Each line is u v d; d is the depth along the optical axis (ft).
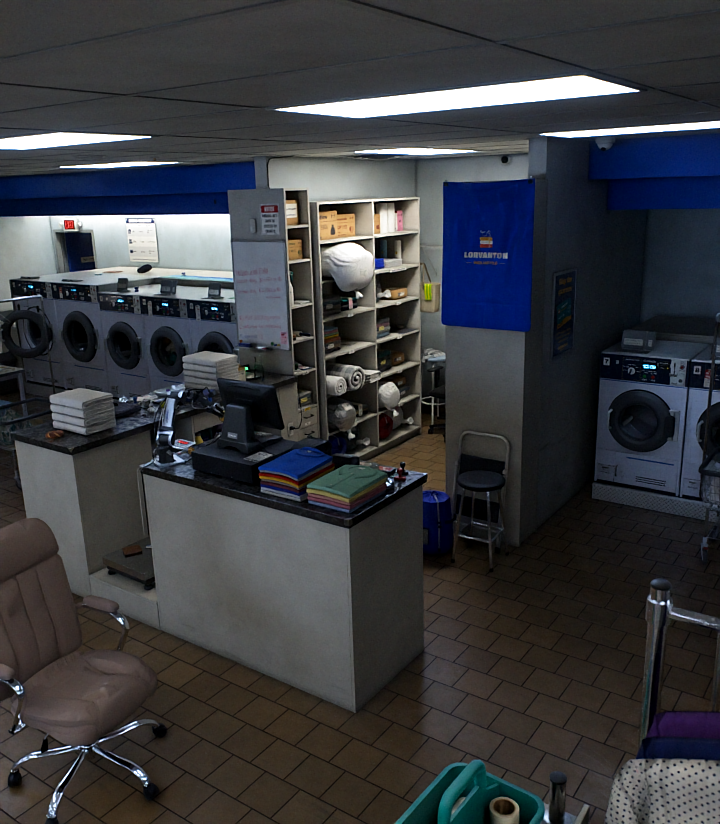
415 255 26.006
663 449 20.205
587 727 12.519
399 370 25.870
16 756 12.272
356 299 24.099
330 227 22.505
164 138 13.984
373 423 25.327
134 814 11.044
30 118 9.836
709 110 11.788
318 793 11.324
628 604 16.125
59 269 41.571
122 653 11.967
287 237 20.716
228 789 11.455
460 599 16.533
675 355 19.804
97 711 10.751
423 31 5.126
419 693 13.498
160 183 28.185
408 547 13.759
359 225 23.830
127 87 7.315
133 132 12.467
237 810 11.058
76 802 11.297
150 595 15.836
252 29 4.894
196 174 27.069
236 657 14.523
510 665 14.203
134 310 29.750
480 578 17.392
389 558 13.271
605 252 21.286
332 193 24.388
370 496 12.696
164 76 6.711
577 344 20.450
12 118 9.770
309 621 13.150
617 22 5.036
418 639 14.535
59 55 5.577
